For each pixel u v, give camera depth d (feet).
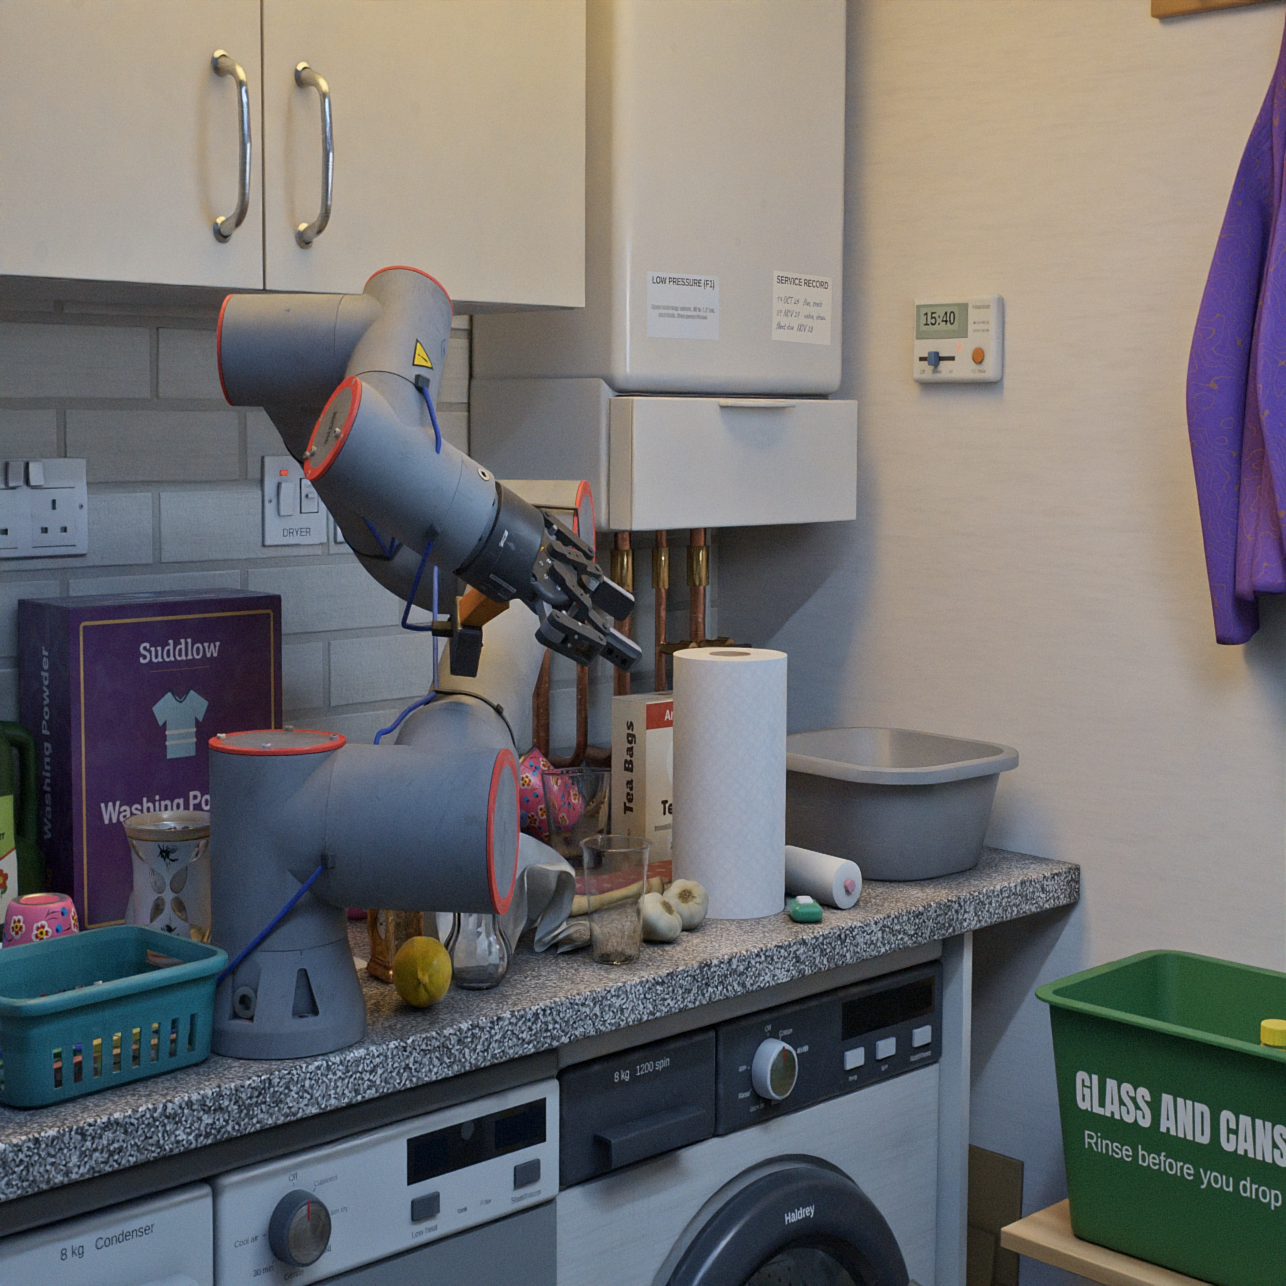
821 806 7.827
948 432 8.436
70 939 5.685
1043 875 7.889
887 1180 7.603
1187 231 7.588
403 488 5.369
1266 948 7.507
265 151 6.403
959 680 8.462
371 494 5.360
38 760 6.736
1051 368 8.054
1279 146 7.018
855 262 8.748
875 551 8.751
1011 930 8.337
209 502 7.506
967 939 7.705
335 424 5.368
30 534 6.996
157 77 6.124
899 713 8.702
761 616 9.254
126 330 7.227
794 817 7.953
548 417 7.962
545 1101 6.288
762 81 8.085
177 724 6.942
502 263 7.098
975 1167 8.497
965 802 7.800
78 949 5.701
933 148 8.416
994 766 7.779
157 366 7.328
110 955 5.774
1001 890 7.698
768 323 8.196
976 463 8.342
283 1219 5.568
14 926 5.731
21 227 5.851
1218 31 7.453
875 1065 7.479
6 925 5.757
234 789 5.560
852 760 8.502
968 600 8.407
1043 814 8.193
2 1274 5.053
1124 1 7.730
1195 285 7.576
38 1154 4.975
